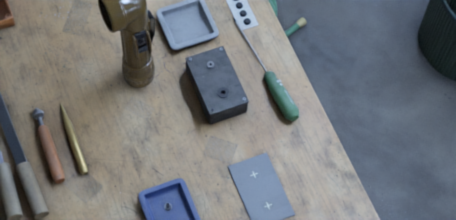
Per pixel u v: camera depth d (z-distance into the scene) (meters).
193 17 1.306
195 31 1.294
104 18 1.107
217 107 1.199
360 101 2.279
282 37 1.299
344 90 2.293
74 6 1.312
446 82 2.316
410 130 2.243
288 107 1.216
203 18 1.305
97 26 1.296
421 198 2.154
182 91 1.249
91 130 1.214
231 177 1.188
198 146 1.208
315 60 2.333
